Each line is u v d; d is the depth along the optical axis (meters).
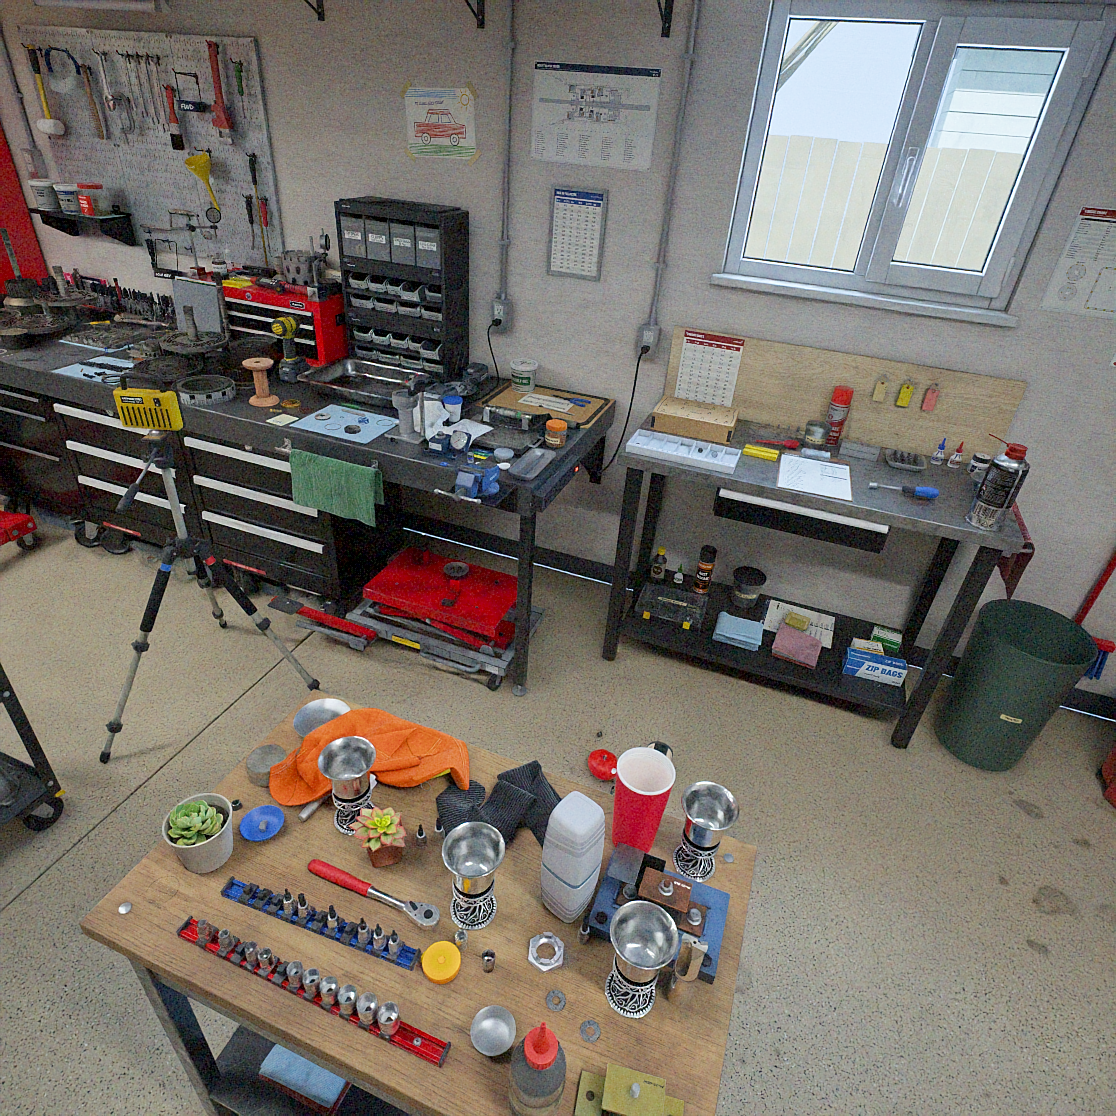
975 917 1.954
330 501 2.316
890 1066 1.626
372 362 2.759
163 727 2.328
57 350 2.801
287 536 2.605
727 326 2.482
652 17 2.123
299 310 2.755
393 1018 0.845
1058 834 2.210
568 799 0.911
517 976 0.920
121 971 1.685
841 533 2.147
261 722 2.375
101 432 2.729
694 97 2.184
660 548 2.884
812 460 2.321
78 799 2.075
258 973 0.889
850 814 2.220
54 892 1.836
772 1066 1.609
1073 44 1.839
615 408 2.788
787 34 2.081
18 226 3.354
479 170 2.528
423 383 2.217
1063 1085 1.617
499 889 1.020
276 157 2.787
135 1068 1.522
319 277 2.875
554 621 2.955
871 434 2.464
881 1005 1.738
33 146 3.171
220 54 2.645
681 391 2.633
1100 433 2.231
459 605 2.563
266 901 0.979
